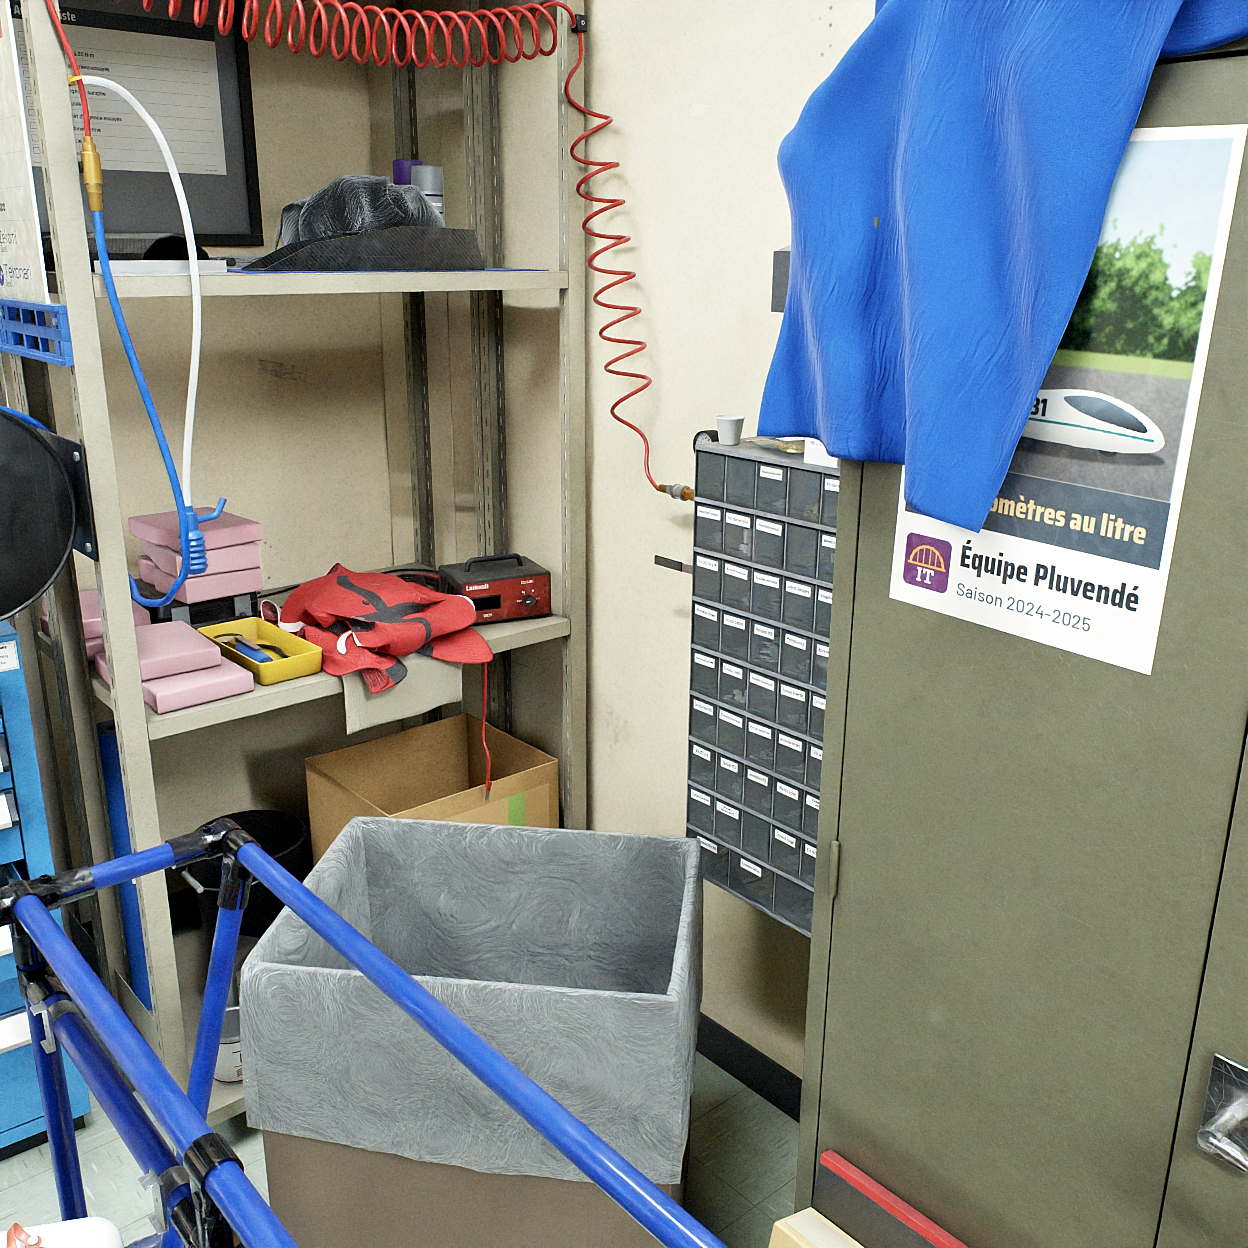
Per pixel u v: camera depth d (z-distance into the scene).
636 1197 0.880
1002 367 1.113
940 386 1.119
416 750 2.766
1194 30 0.937
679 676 2.365
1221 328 0.969
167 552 2.293
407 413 2.959
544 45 2.309
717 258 2.074
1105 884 1.147
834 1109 1.499
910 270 1.128
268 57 2.644
